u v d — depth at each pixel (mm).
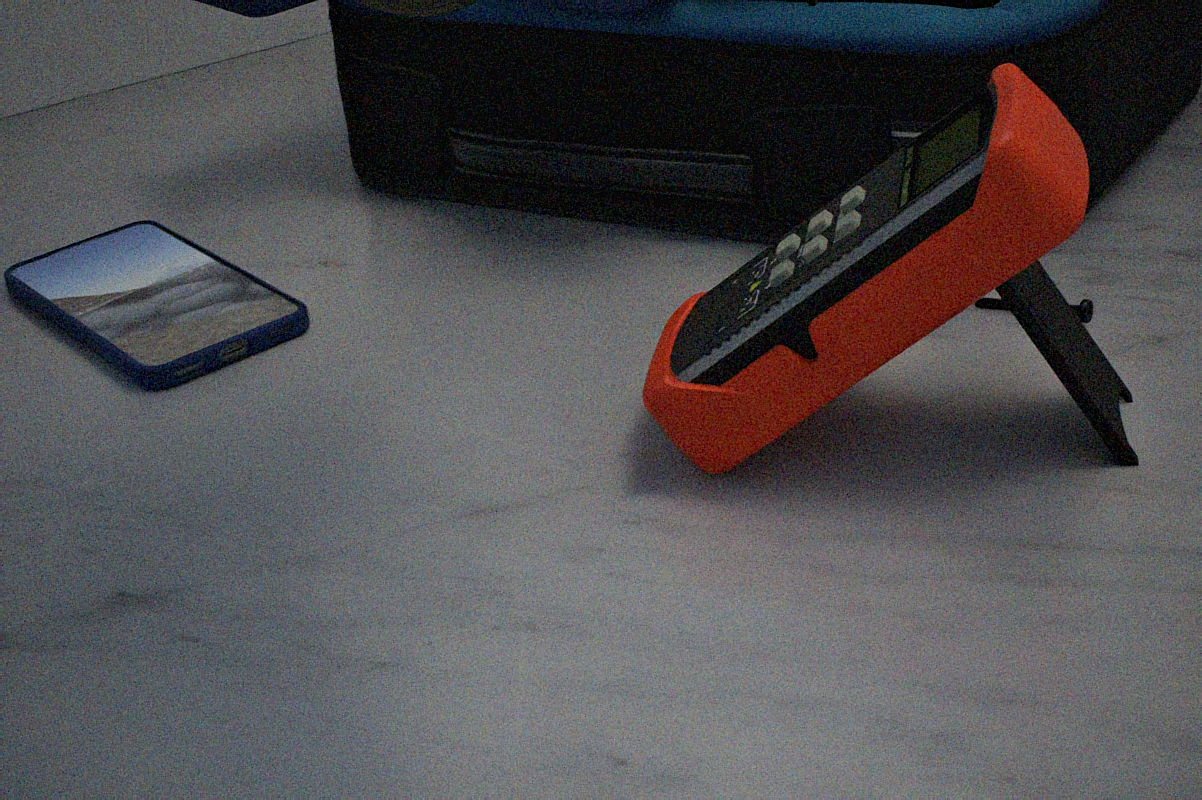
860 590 582
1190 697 521
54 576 646
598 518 636
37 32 1068
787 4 770
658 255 811
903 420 668
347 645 590
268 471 690
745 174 791
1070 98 748
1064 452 637
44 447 727
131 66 1098
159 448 716
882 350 607
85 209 939
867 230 603
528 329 765
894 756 514
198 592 626
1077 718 519
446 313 787
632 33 799
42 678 594
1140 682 529
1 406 762
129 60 1096
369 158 903
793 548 607
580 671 564
